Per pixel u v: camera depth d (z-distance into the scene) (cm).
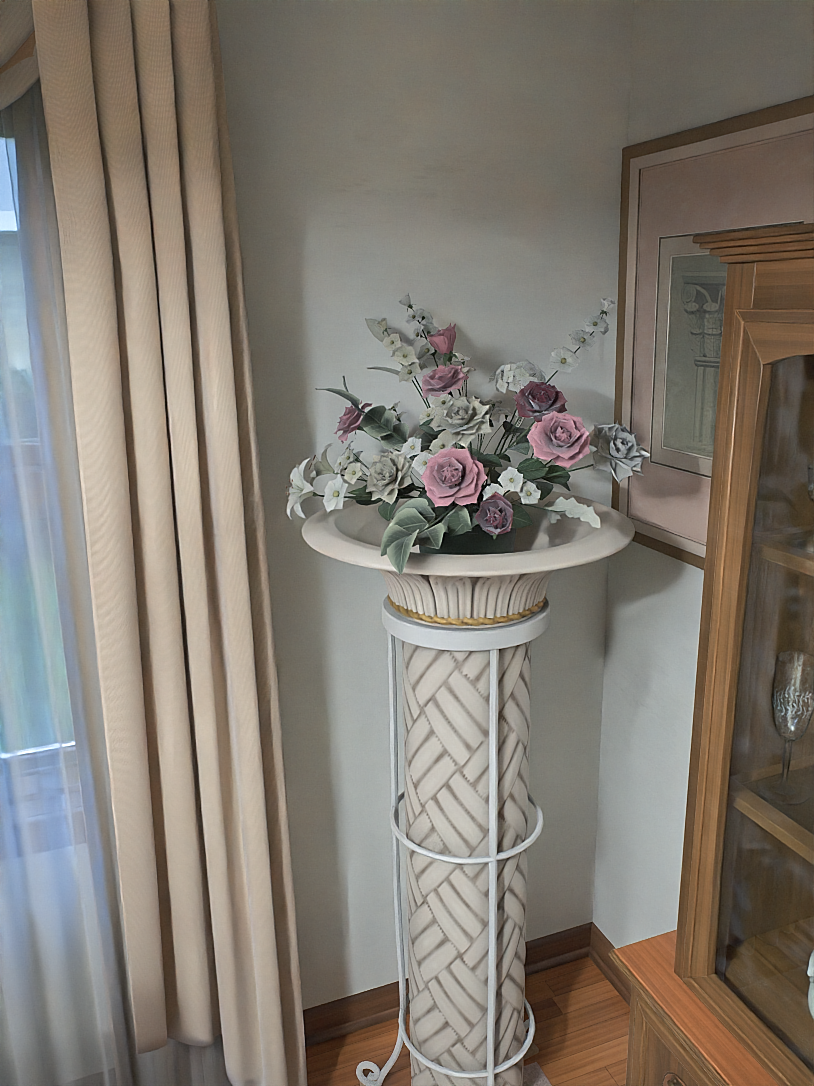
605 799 224.5
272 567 180.2
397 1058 206.7
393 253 173.2
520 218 181.0
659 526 188.3
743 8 151.7
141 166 129.6
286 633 184.9
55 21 120.9
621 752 215.0
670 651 191.9
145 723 149.9
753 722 128.0
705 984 127.6
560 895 231.5
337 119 163.2
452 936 166.9
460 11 166.4
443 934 167.8
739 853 133.9
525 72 173.9
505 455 165.6
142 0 124.9
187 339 136.3
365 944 212.4
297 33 157.1
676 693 191.6
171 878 163.3
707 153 159.6
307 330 170.8
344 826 201.9
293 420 174.2
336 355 174.1
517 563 130.2
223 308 135.7
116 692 144.1
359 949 212.1
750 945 138.0
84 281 128.7
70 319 130.1
